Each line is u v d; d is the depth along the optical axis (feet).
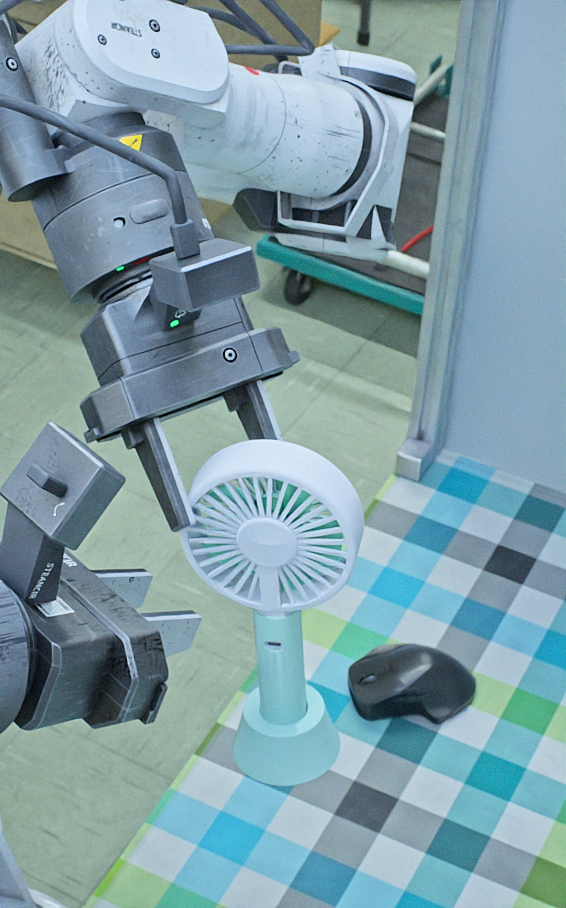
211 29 3.358
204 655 8.413
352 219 3.763
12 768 7.823
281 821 4.758
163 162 3.216
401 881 4.629
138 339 3.181
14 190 3.142
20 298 10.497
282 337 3.310
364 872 4.645
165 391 3.170
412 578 5.500
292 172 3.635
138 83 3.190
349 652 5.248
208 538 3.277
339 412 9.854
